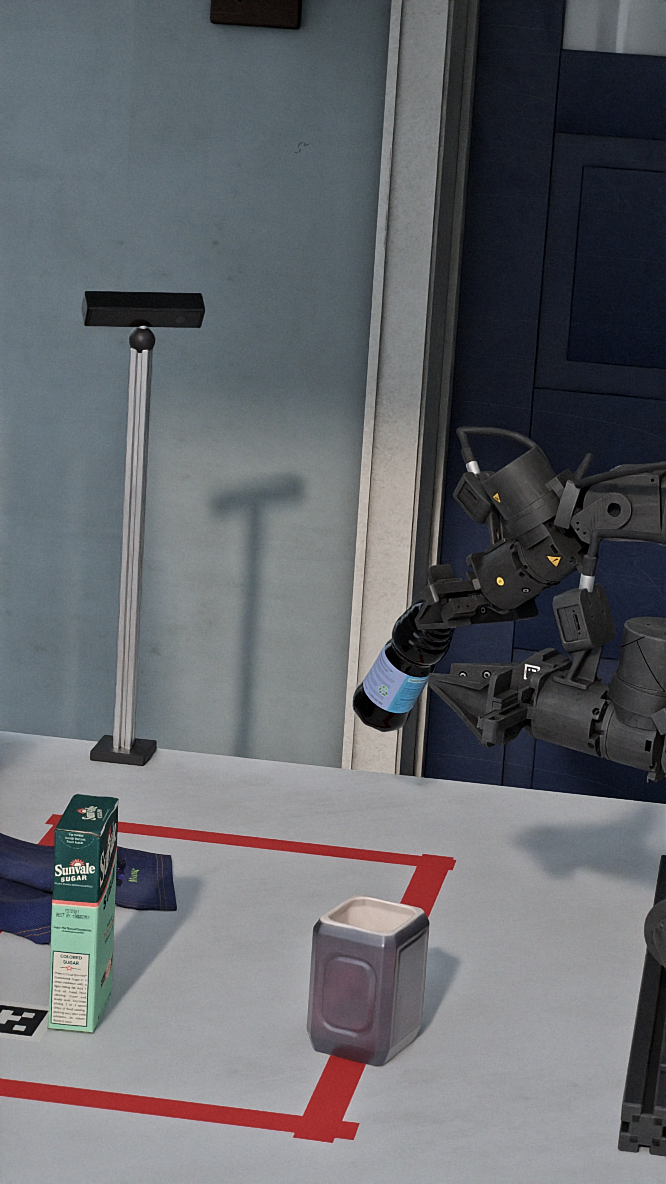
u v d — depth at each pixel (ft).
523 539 8.351
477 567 8.557
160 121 11.110
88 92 11.138
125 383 11.391
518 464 8.301
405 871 8.927
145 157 11.156
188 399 11.356
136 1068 7.343
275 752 11.642
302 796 9.591
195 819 9.292
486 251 11.499
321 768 9.904
